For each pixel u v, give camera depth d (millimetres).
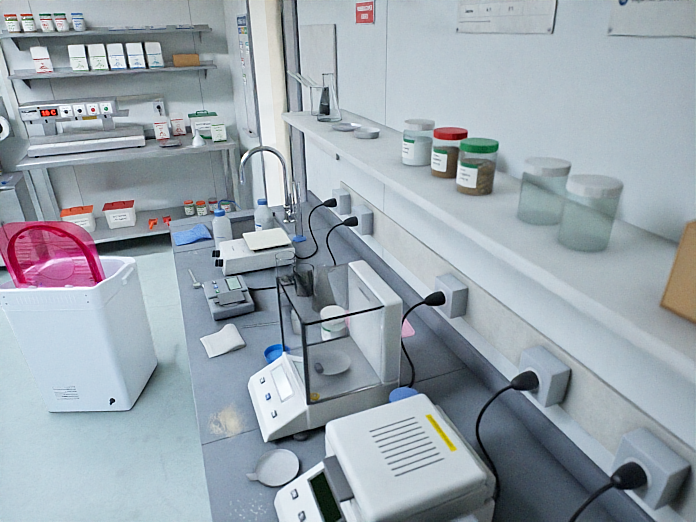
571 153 820
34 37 3546
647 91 671
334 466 791
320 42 1847
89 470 2038
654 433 745
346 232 1960
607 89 731
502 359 1120
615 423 816
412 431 829
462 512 766
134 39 3791
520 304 1022
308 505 832
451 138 912
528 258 626
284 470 960
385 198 1579
